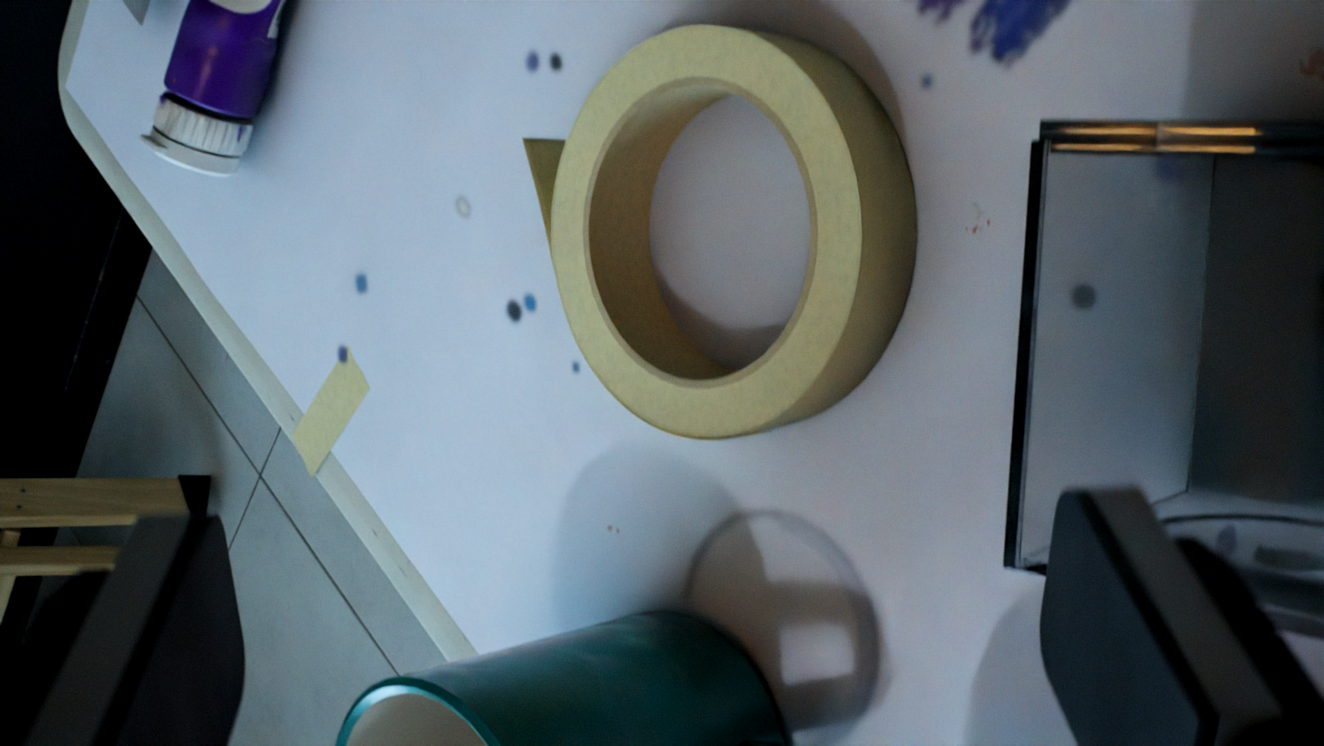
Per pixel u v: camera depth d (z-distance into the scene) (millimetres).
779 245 389
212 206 570
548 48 438
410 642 1744
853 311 348
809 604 394
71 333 2079
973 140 347
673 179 411
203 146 520
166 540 134
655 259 418
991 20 341
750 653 410
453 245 477
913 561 371
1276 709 113
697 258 408
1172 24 312
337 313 522
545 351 453
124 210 1968
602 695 366
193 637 132
